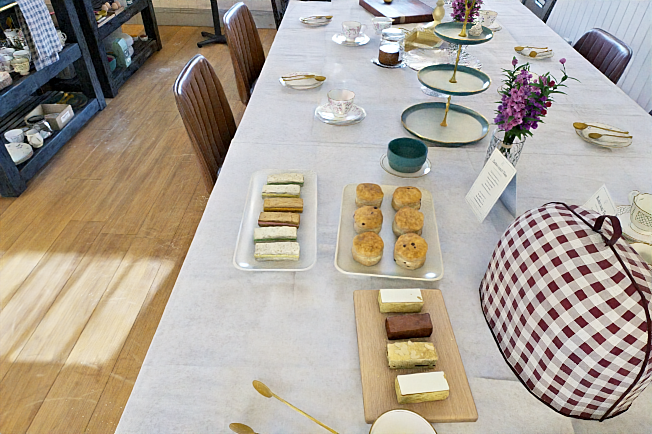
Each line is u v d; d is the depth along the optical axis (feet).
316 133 4.338
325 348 2.460
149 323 5.506
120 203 7.355
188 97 4.747
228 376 2.318
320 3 8.090
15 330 5.391
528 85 3.275
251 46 7.520
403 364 2.272
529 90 3.426
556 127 4.528
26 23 7.353
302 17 7.209
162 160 8.394
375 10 7.423
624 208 3.376
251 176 3.621
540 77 3.364
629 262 1.990
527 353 2.240
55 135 8.406
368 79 5.405
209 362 2.378
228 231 3.195
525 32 6.967
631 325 1.854
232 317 2.611
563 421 2.165
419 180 3.746
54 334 5.357
